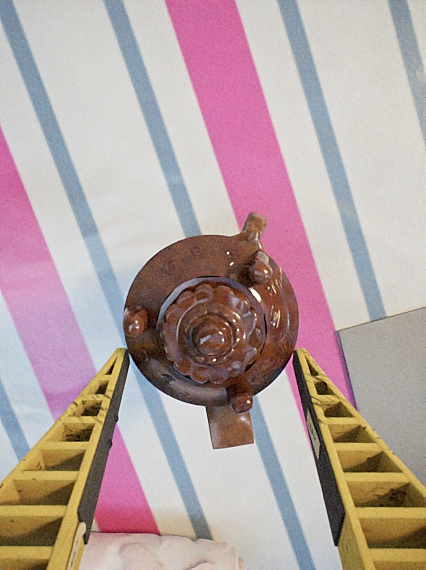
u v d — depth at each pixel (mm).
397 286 281
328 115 265
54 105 265
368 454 137
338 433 149
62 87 263
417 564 106
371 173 270
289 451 297
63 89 263
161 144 268
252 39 259
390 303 282
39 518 117
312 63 261
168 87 263
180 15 257
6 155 269
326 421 148
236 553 282
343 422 147
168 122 266
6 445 297
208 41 259
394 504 131
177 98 264
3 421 294
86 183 271
